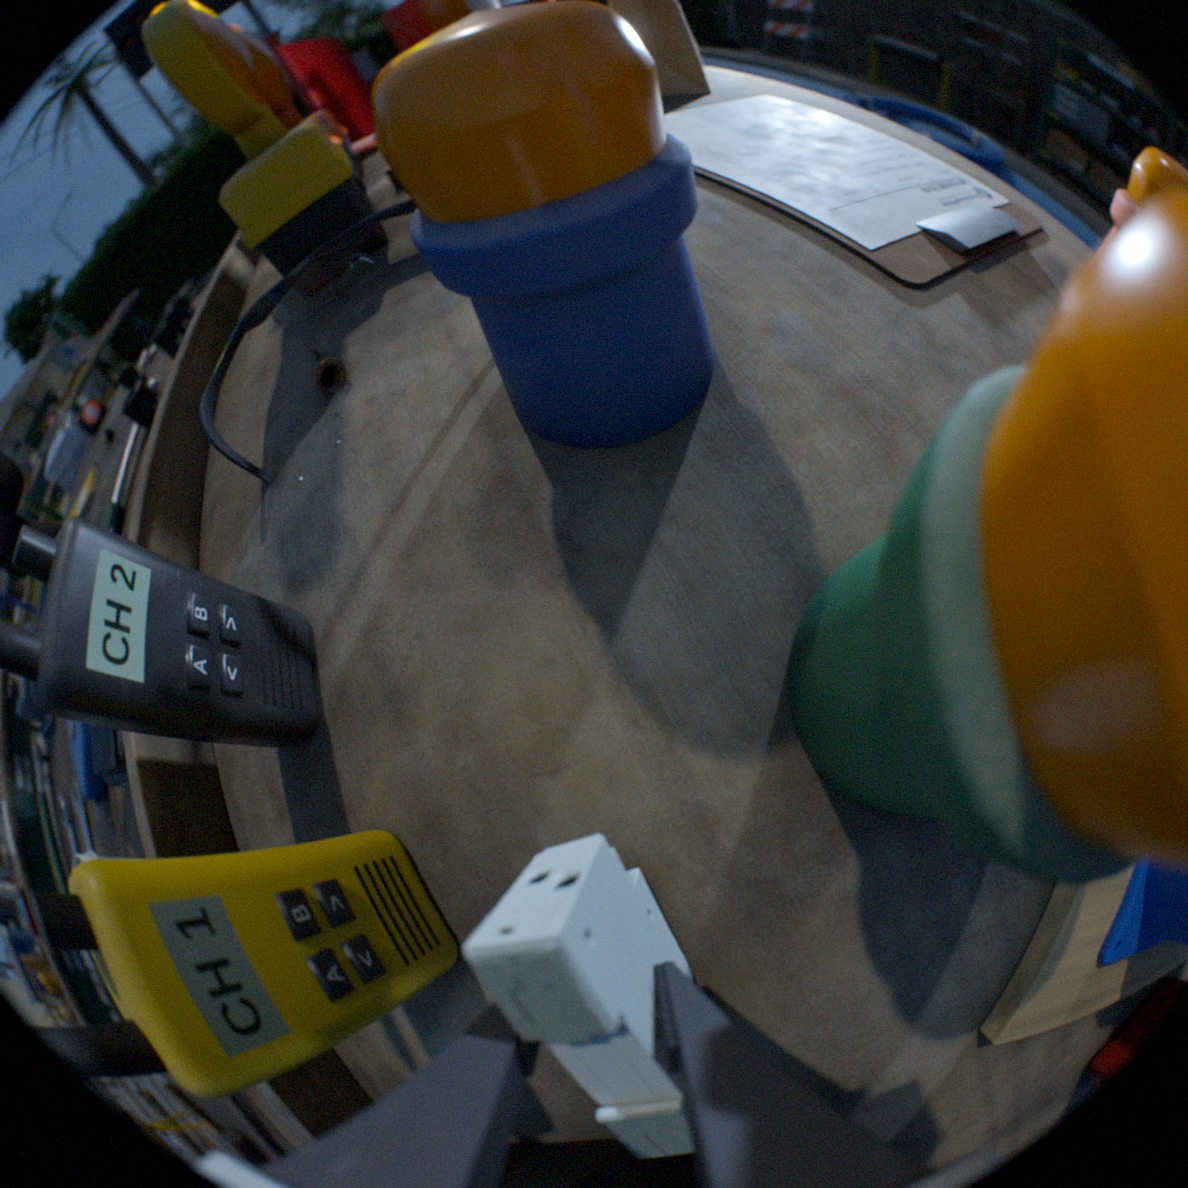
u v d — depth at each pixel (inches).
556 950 2.08
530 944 2.13
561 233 3.35
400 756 5.67
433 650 6.10
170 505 7.84
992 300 5.95
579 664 5.58
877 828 4.05
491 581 6.25
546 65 2.03
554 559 6.14
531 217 3.27
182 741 5.80
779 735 4.75
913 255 6.55
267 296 9.03
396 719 5.87
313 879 3.40
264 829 5.69
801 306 6.75
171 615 3.99
